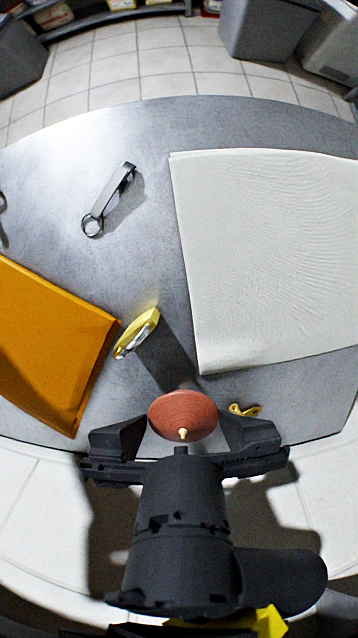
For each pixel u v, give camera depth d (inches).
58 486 10.60
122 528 8.22
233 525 7.94
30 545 5.96
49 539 6.74
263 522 7.69
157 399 8.88
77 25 15.27
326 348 9.61
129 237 8.67
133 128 7.09
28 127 32.13
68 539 7.05
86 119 6.89
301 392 10.56
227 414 7.95
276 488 9.59
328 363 9.95
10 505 8.21
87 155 7.53
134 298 9.46
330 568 3.53
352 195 7.12
